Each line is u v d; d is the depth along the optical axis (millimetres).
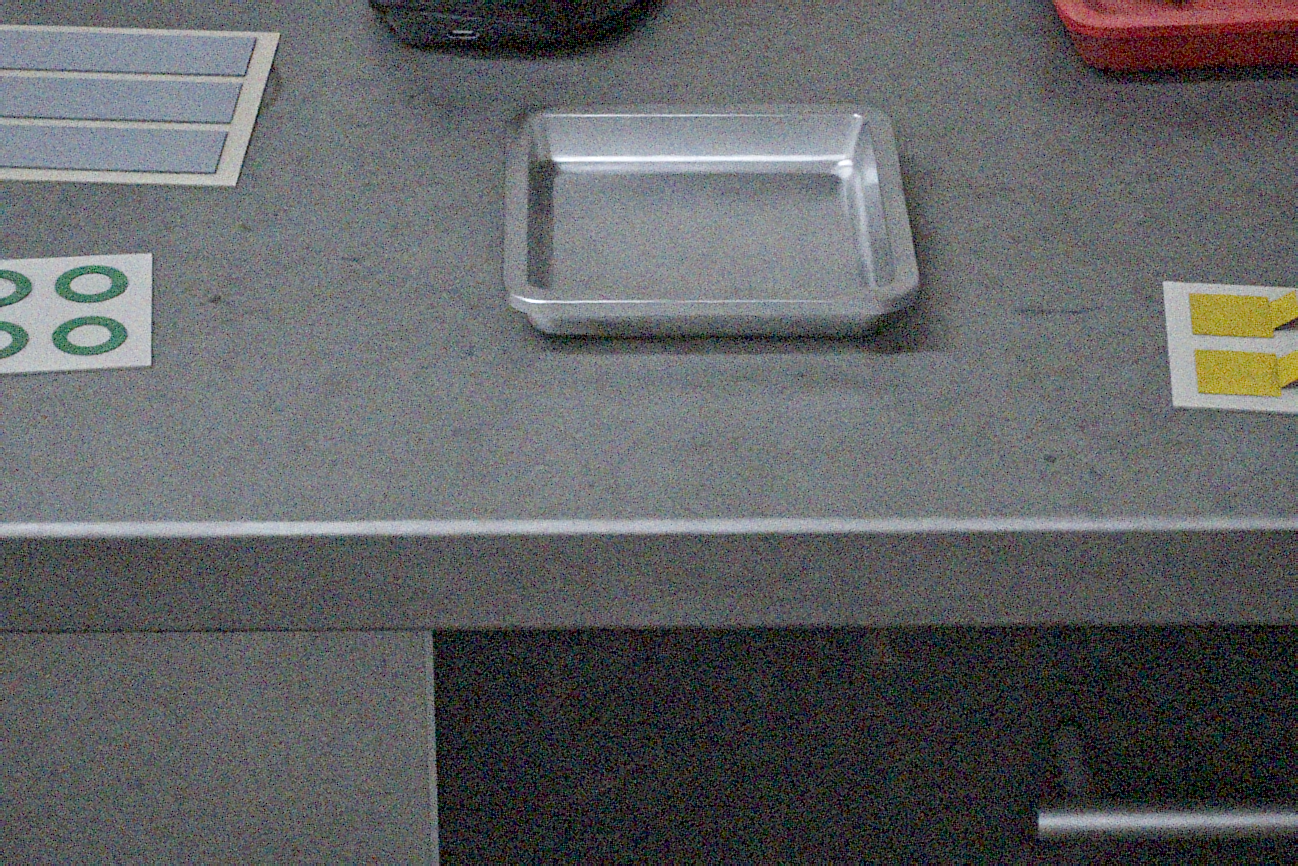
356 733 1701
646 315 817
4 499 766
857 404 802
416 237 864
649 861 871
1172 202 882
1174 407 801
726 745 851
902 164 897
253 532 759
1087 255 859
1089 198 883
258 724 1697
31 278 843
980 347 823
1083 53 937
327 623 773
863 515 764
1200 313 834
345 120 915
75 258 851
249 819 1730
